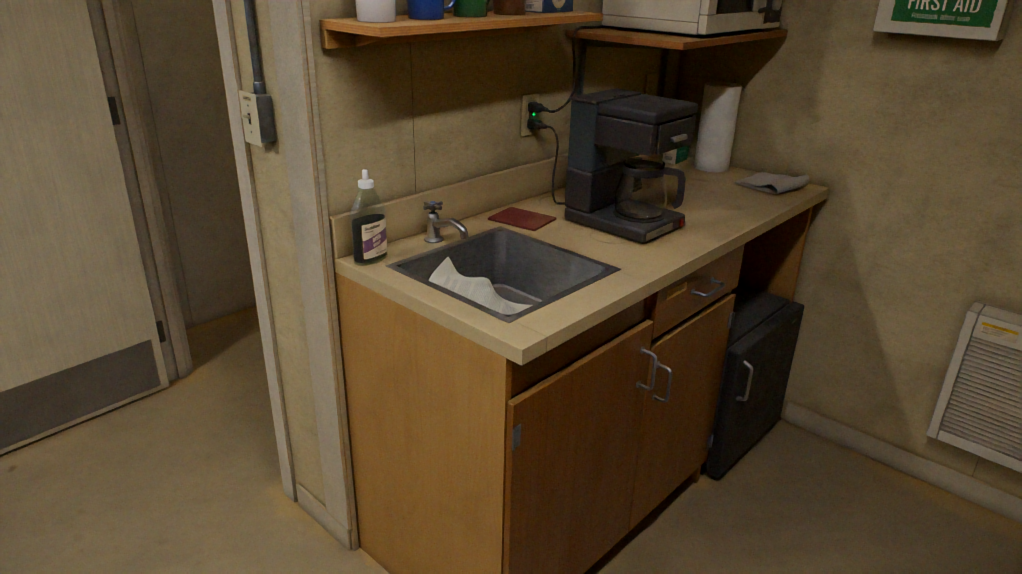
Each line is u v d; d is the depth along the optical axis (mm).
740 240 1865
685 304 1784
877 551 2065
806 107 2258
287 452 2105
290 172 1602
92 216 2340
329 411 1830
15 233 2186
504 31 1806
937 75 1988
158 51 2727
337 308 1706
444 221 1704
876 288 2277
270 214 1755
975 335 2032
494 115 1907
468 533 1602
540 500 1547
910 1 1895
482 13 1577
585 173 1817
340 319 1712
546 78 2014
